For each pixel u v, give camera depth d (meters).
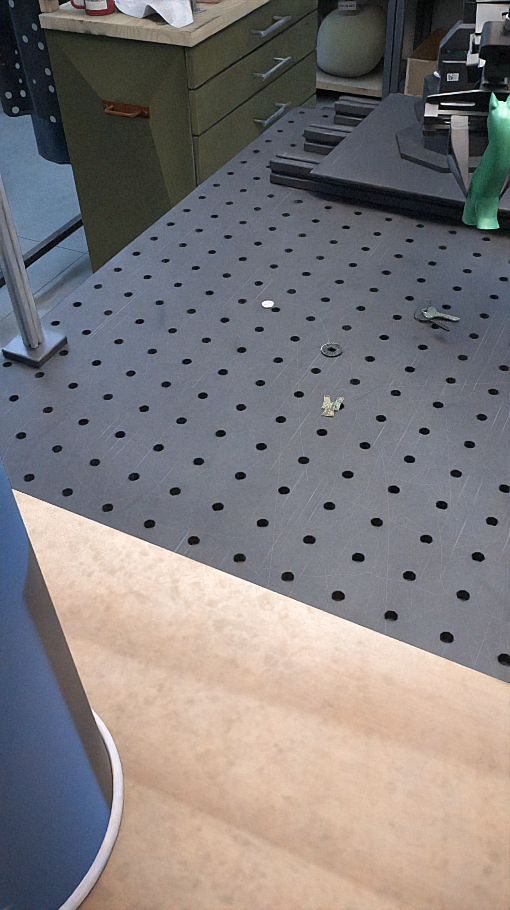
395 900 0.127
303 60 2.327
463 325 1.036
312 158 1.325
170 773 0.144
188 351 1.016
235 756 0.146
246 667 0.159
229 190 1.340
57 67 1.991
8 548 0.088
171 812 0.139
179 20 1.800
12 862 0.108
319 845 0.134
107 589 0.174
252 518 0.807
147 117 1.960
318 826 0.136
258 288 1.117
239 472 0.857
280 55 2.189
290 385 0.959
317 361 0.991
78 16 1.882
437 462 0.856
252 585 0.173
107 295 1.117
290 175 1.335
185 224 1.259
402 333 1.028
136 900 0.129
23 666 0.095
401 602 0.727
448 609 0.720
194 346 1.023
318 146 1.423
